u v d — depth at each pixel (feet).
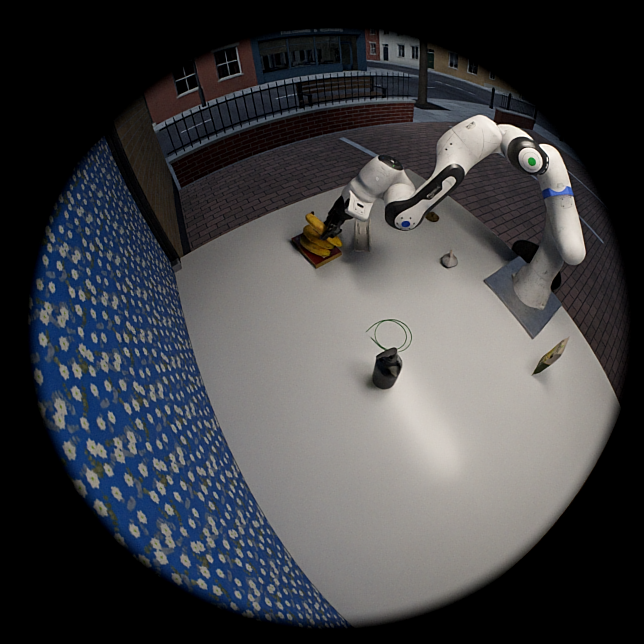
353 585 1.518
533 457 1.917
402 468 2.080
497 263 3.121
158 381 1.575
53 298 0.681
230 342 2.784
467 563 1.482
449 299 2.879
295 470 2.132
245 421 2.368
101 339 1.049
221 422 2.367
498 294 2.823
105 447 0.714
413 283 3.010
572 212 1.529
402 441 2.200
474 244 3.298
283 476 2.107
